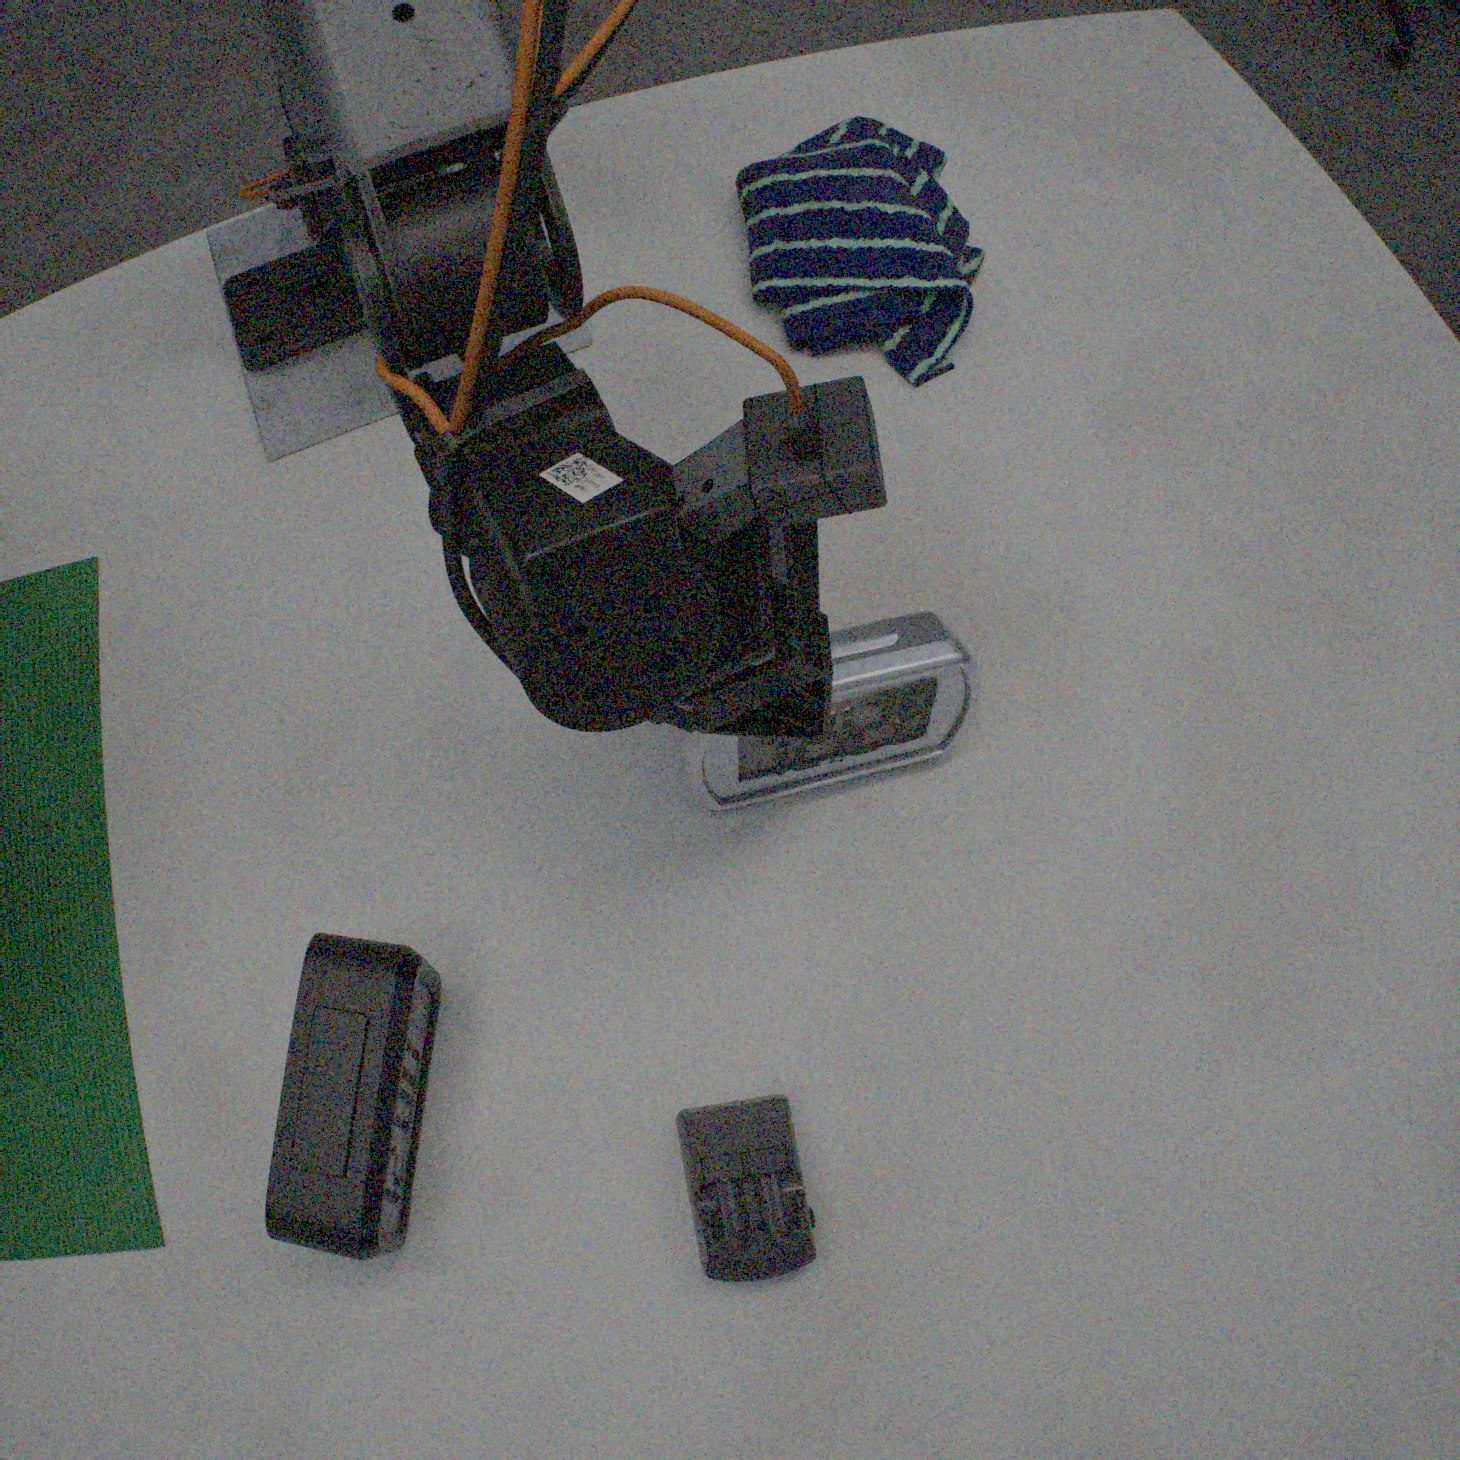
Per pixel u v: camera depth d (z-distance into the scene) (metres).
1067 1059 0.570
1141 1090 0.567
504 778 0.596
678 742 0.609
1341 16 2.133
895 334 0.686
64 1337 0.479
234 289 0.664
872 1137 0.552
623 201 0.729
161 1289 0.495
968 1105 0.560
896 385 0.694
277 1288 0.502
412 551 0.633
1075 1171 0.552
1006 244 0.743
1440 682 0.661
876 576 0.650
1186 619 0.658
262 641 0.610
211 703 0.596
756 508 0.407
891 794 0.609
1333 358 0.740
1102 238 0.754
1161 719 0.636
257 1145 0.525
